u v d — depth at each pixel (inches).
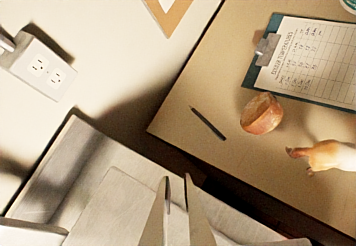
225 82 33.74
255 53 33.03
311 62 30.84
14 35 21.26
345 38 30.50
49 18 22.72
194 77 35.44
